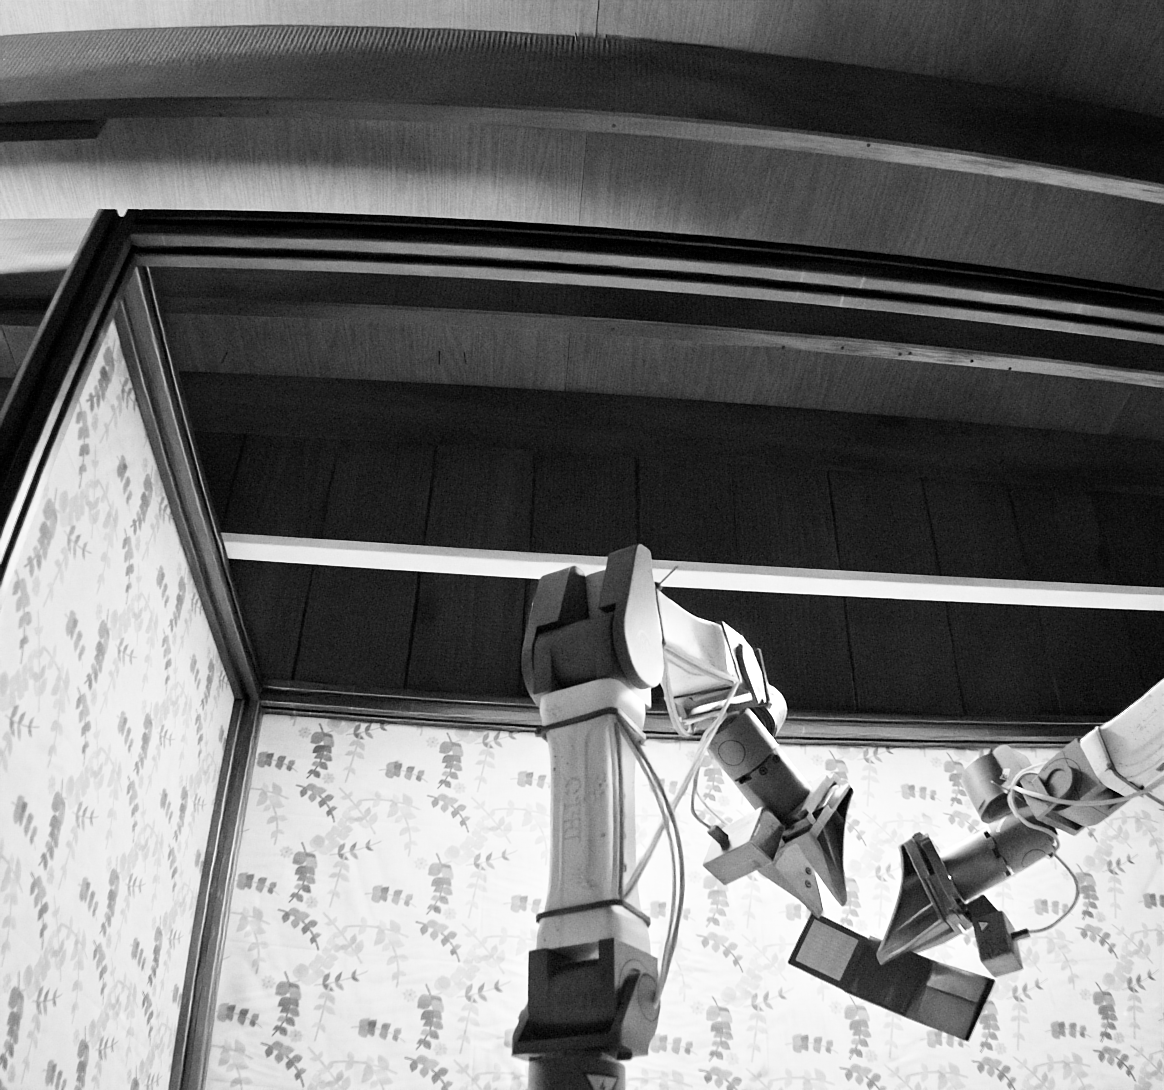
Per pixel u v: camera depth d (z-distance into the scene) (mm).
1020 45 1743
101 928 1104
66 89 1603
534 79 1671
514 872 1590
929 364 2326
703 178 1988
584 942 729
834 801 1099
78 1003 1026
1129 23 1688
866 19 1727
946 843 1663
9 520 801
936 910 1063
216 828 1545
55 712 992
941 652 1986
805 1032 1473
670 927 739
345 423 2301
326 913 1525
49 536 967
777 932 1562
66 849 1015
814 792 1085
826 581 1485
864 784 1717
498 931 1534
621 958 717
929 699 1925
